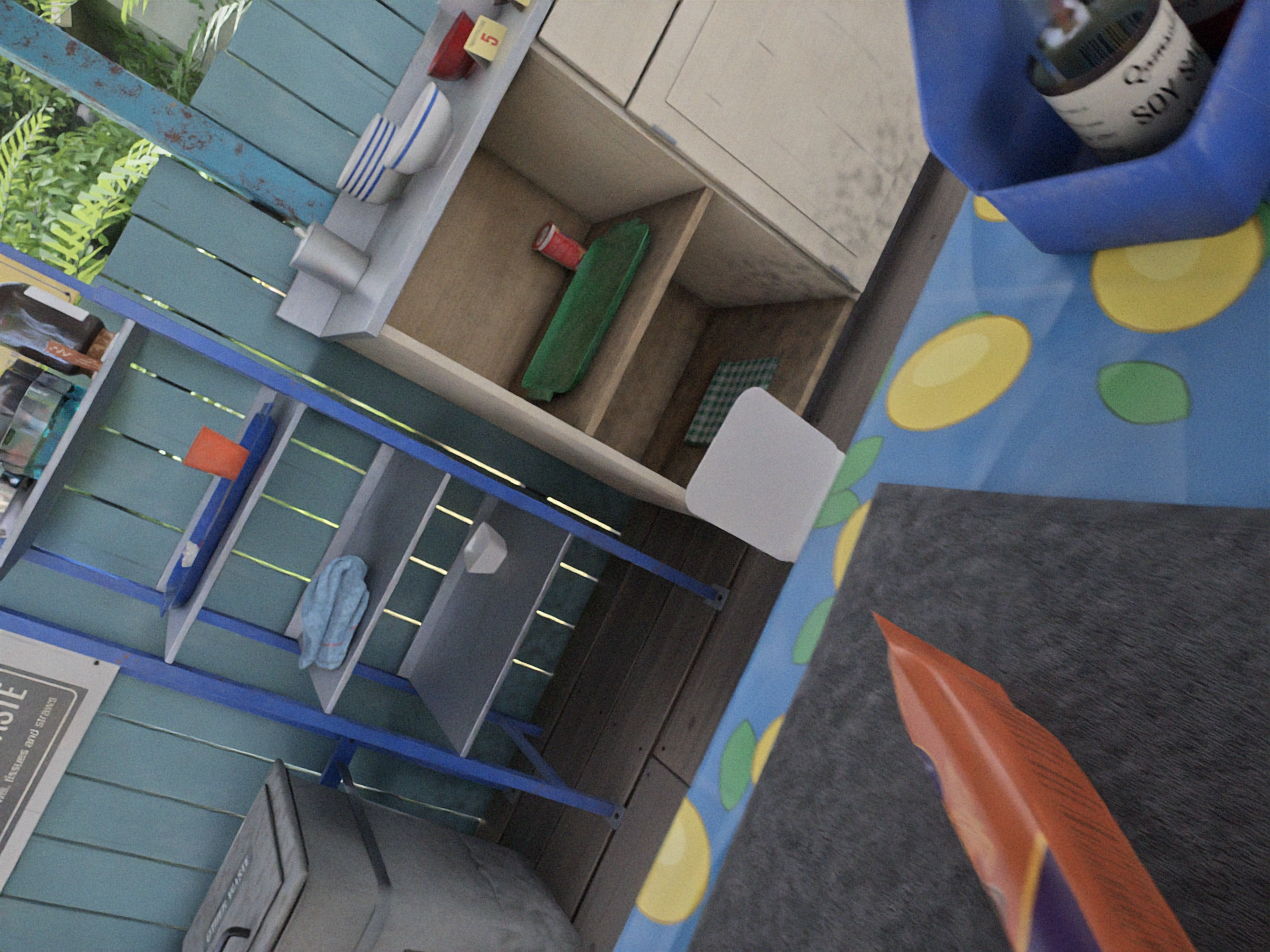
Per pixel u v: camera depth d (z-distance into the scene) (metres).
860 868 0.344
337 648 1.461
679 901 0.420
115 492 1.647
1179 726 0.274
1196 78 0.331
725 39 1.450
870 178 1.621
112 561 1.661
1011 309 0.415
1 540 1.514
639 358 2.029
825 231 1.594
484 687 1.567
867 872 0.340
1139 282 0.363
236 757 1.810
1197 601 0.285
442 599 1.897
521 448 1.996
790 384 1.698
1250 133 0.320
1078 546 0.329
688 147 1.450
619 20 1.367
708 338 2.056
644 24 1.386
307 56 1.691
